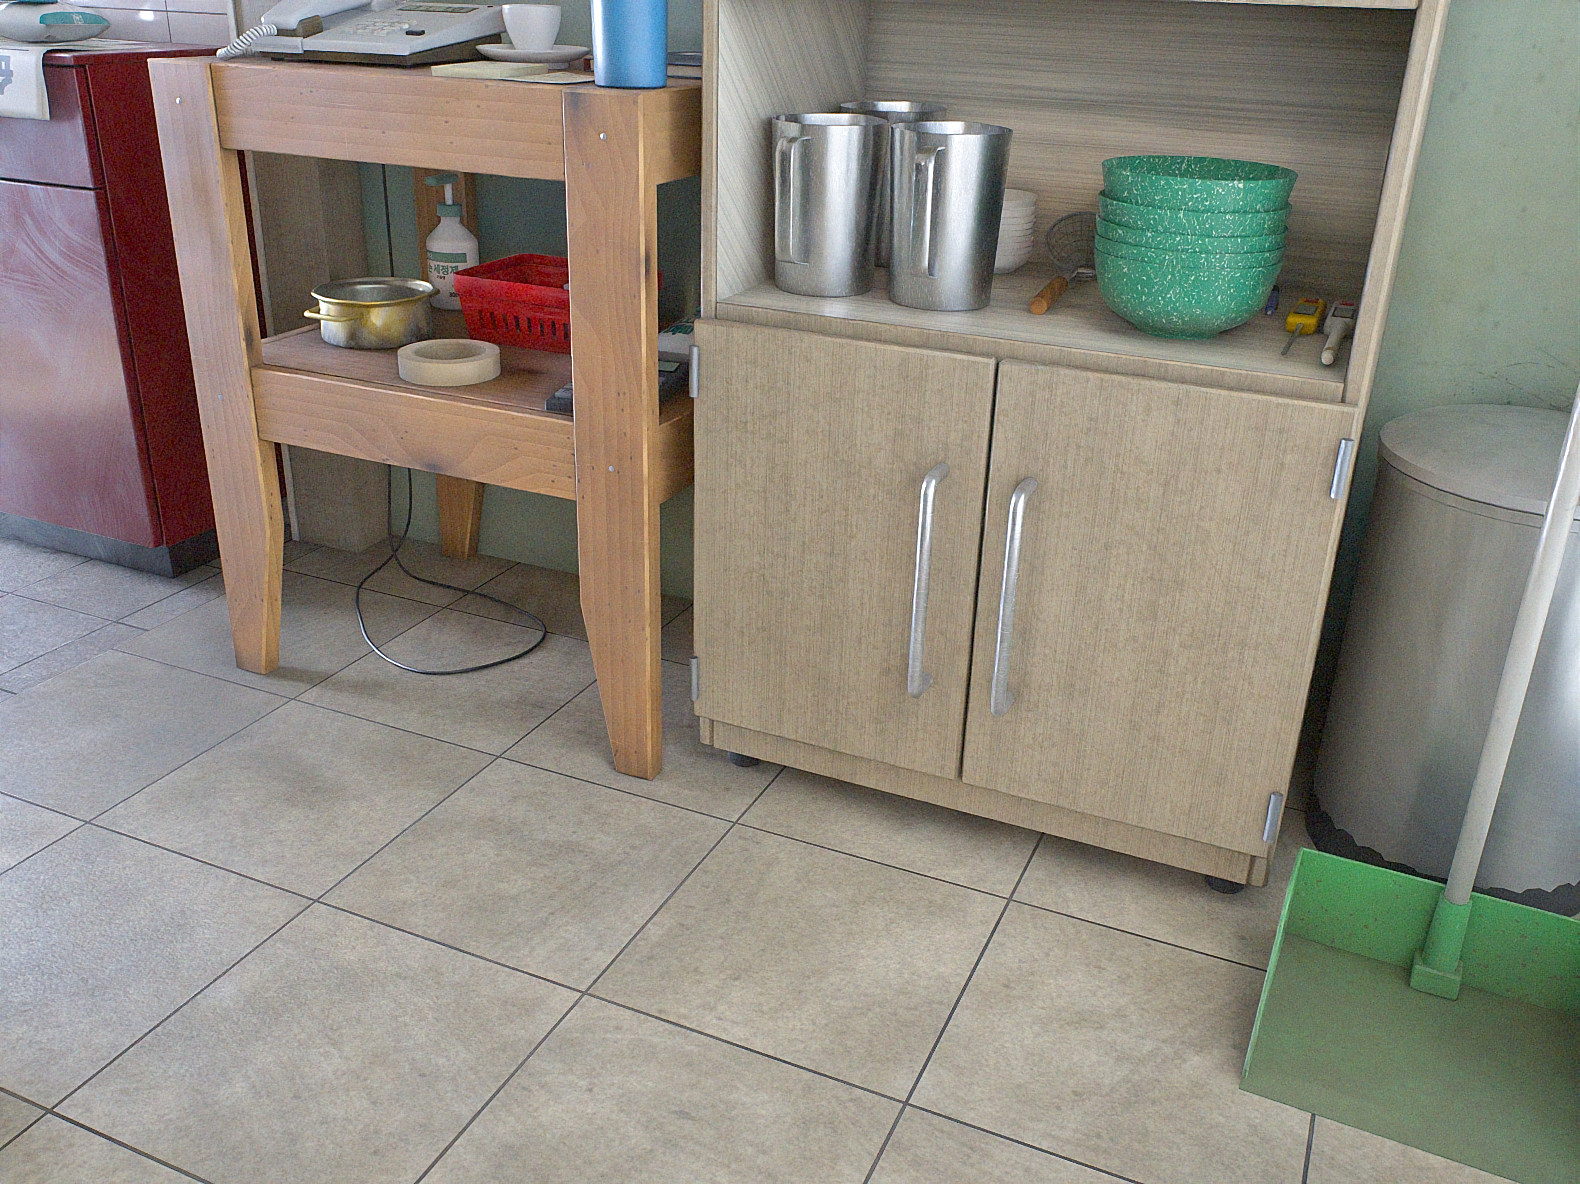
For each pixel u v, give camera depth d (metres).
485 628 1.897
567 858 1.416
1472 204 1.422
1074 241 1.550
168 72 1.472
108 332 1.832
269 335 2.032
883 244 1.533
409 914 1.326
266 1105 1.101
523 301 1.654
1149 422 1.212
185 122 1.487
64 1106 1.095
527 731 1.647
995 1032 1.201
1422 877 1.362
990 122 1.565
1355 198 1.441
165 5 1.951
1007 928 1.332
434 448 1.513
